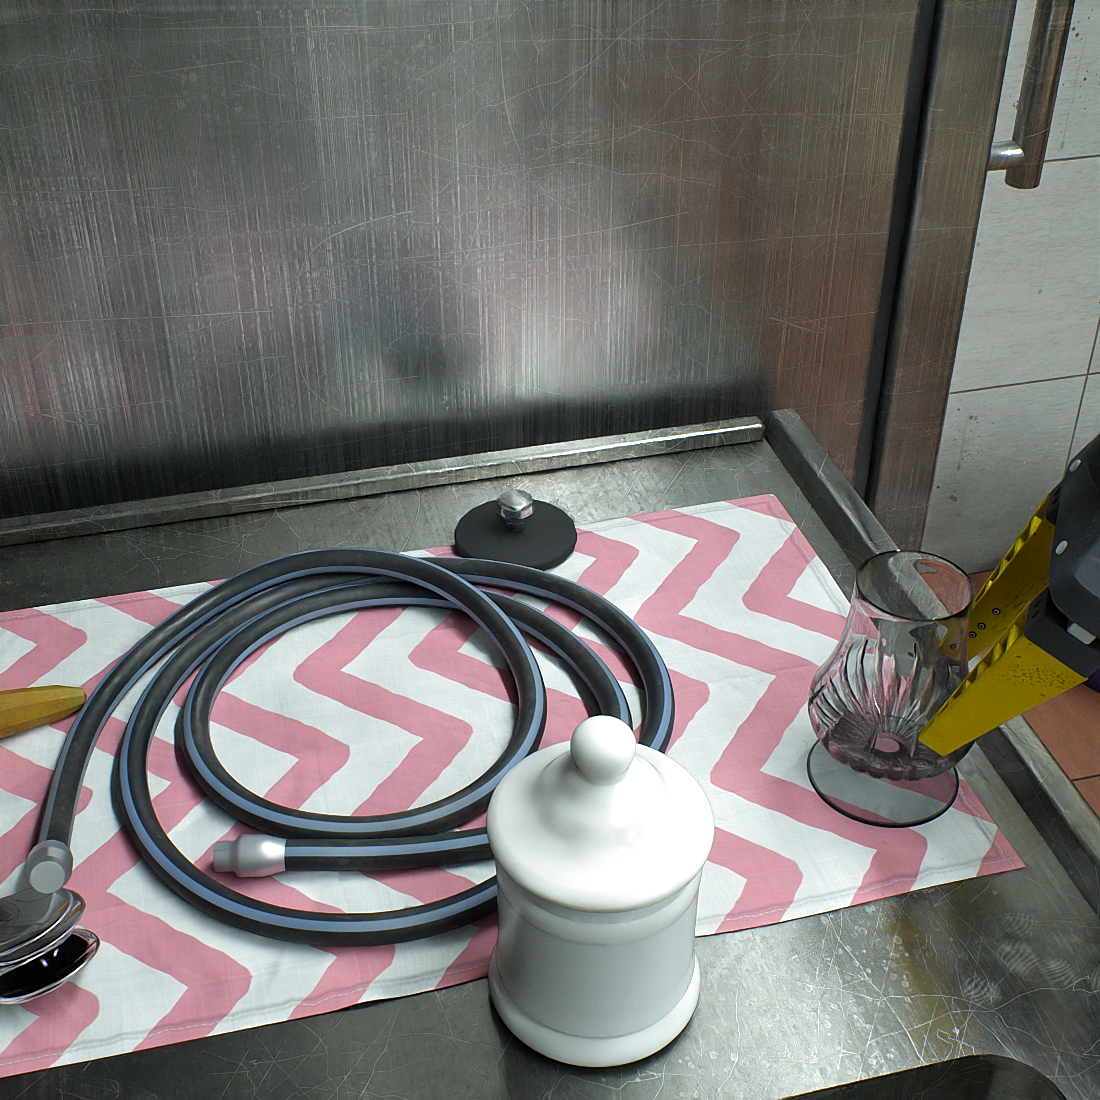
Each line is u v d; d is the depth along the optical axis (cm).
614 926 55.0
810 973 63.2
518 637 77.8
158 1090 58.8
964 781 72.0
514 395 94.0
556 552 85.0
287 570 81.3
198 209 82.6
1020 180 99.0
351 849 66.6
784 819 70.0
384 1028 61.1
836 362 98.6
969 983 62.8
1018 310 194.2
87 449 88.9
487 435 95.2
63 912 61.2
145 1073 59.4
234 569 85.2
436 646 79.8
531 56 82.4
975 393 200.0
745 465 93.6
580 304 91.6
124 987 62.6
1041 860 68.2
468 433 94.7
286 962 63.6
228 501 88.7
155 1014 61.5
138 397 87.9
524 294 90.3
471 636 80.4
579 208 88.1
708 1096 58.6
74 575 84.7
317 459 93.1
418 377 91.7
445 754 73.4
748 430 95.0
